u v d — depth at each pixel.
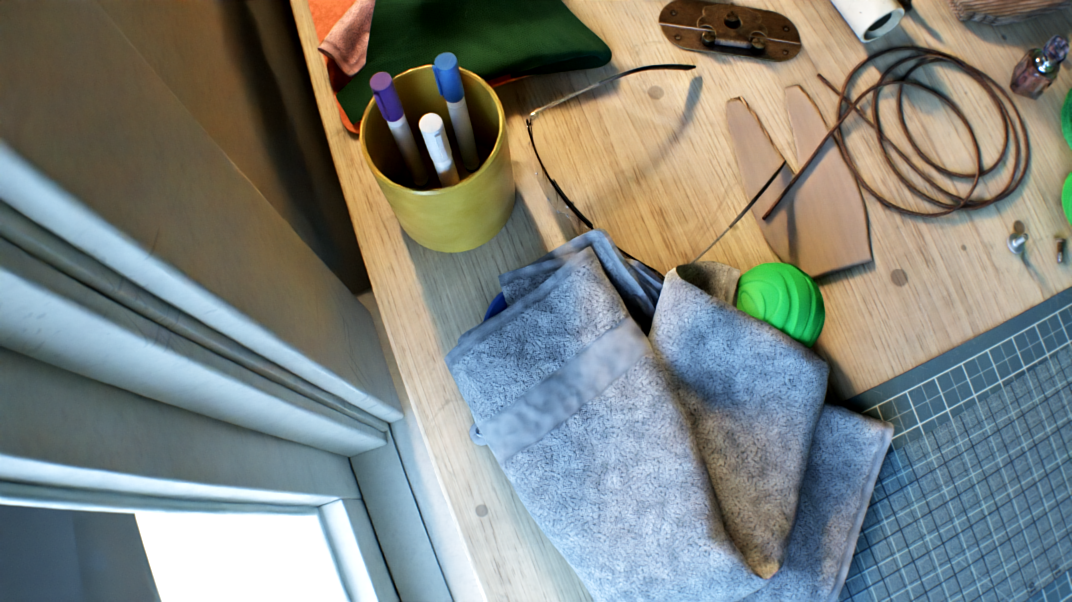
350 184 0.568
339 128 0.580
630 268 0.487
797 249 0.547
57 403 0.256
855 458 0.496
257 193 0.440
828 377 0.488
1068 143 0.571
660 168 0.567
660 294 0.489
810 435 0.478
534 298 0.489
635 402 0.461
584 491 0.460
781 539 0.440
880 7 0.556
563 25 0.584
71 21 0.226
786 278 0.482
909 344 0.531
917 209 0.558
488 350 0.479
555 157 0.570
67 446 0.252
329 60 0.592
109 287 0.247
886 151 0.570
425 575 0.665
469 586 0.662
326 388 0.504
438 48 0.578
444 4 0.579
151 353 0.286
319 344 0.469
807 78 0.587
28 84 0.185
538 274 0.505
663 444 0.449
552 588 0.492
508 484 0.511
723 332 0.471
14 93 0.176
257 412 0.428
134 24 0.347
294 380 0.450
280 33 0.861
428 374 0.530
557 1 0.595
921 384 0.520
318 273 0.544
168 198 0.285
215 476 0.386
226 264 0.336
